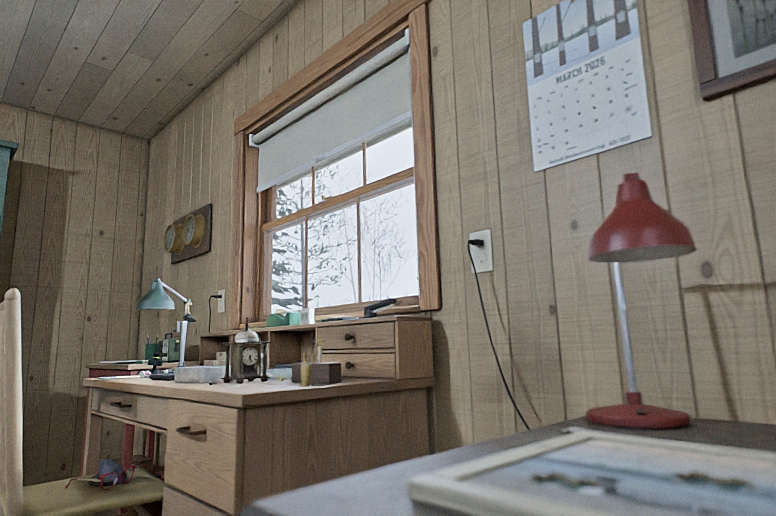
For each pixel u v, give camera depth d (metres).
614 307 1.101
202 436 1.133
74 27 2.406
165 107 3.195
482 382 1.330
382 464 1.266
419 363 1.384
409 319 1.382
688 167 1.020
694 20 1.024
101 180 3.418
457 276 1.430
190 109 3.135
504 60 1.386
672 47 1.067
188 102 3.138
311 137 2.166
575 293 1.166
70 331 3.166
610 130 1.141
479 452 0.637
